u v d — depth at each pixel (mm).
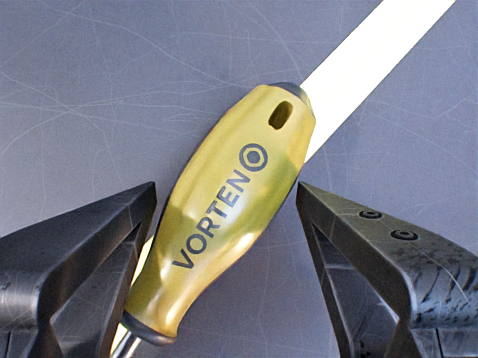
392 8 183
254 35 173
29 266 75
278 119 153
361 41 178
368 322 106
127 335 129
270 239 160
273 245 160
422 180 172
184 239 124
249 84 169
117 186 156
